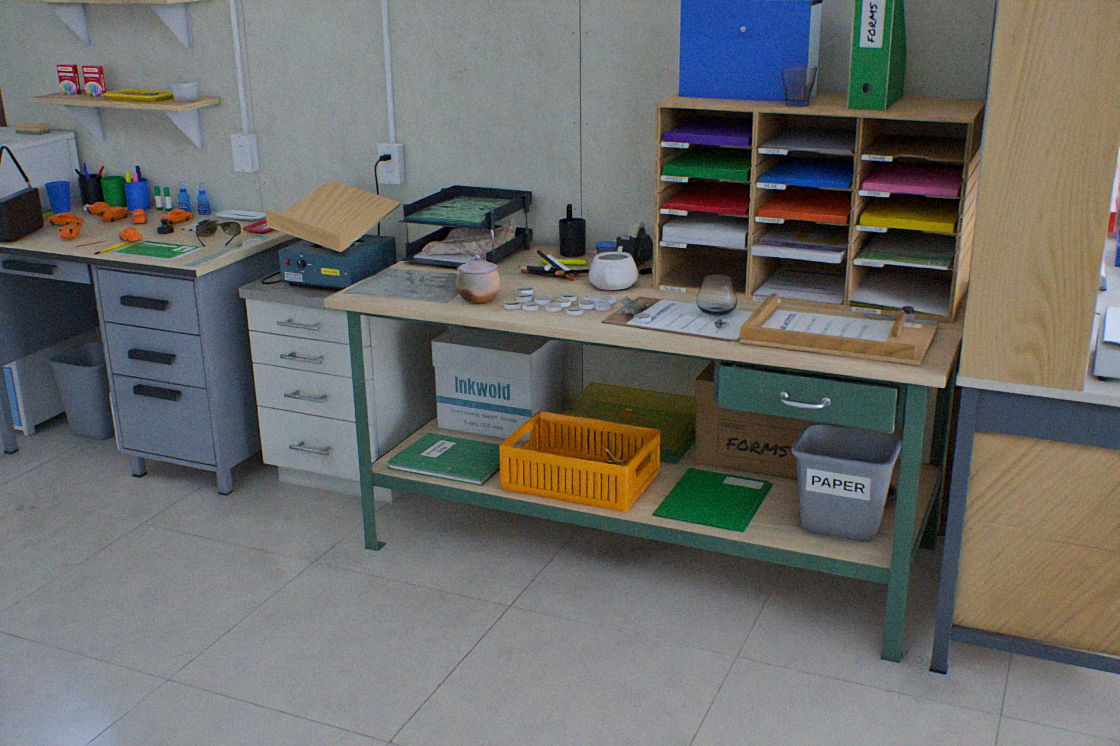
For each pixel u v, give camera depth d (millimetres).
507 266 3431
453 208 3553
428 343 3787
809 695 2780
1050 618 2738
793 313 2959
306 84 3819
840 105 2946
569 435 3395
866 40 2824
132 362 3712
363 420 3301
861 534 2942
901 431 3416
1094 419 2526
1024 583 2735
